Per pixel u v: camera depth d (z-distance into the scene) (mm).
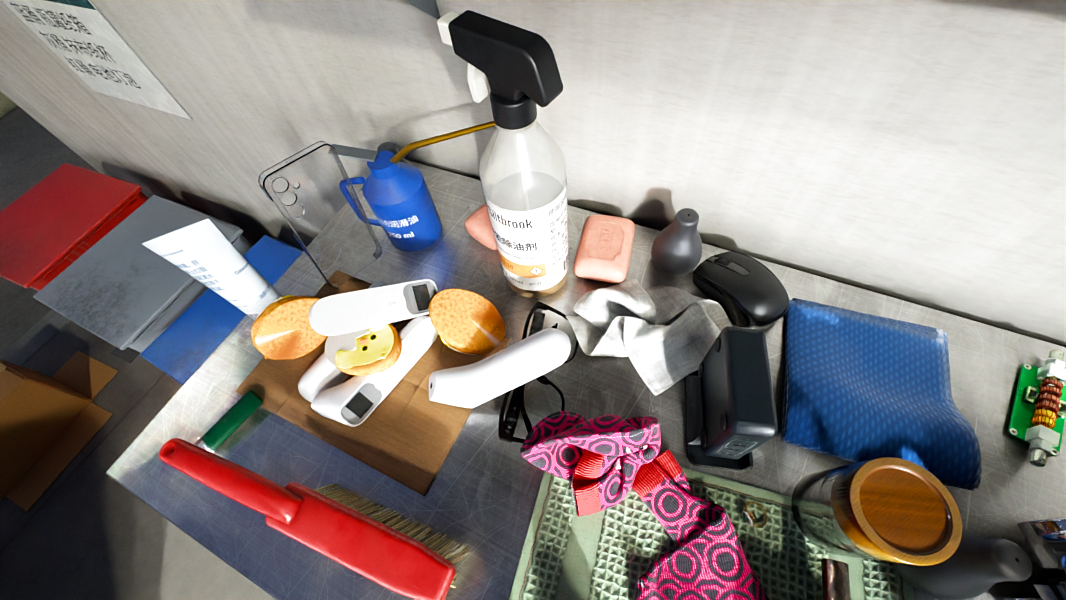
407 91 541
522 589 343
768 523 353
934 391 392
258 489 335
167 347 882
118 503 1297
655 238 482
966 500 351
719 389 344
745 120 385
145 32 687
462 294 450
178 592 1159
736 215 476
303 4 497
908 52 296
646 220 544
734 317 441
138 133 1071
